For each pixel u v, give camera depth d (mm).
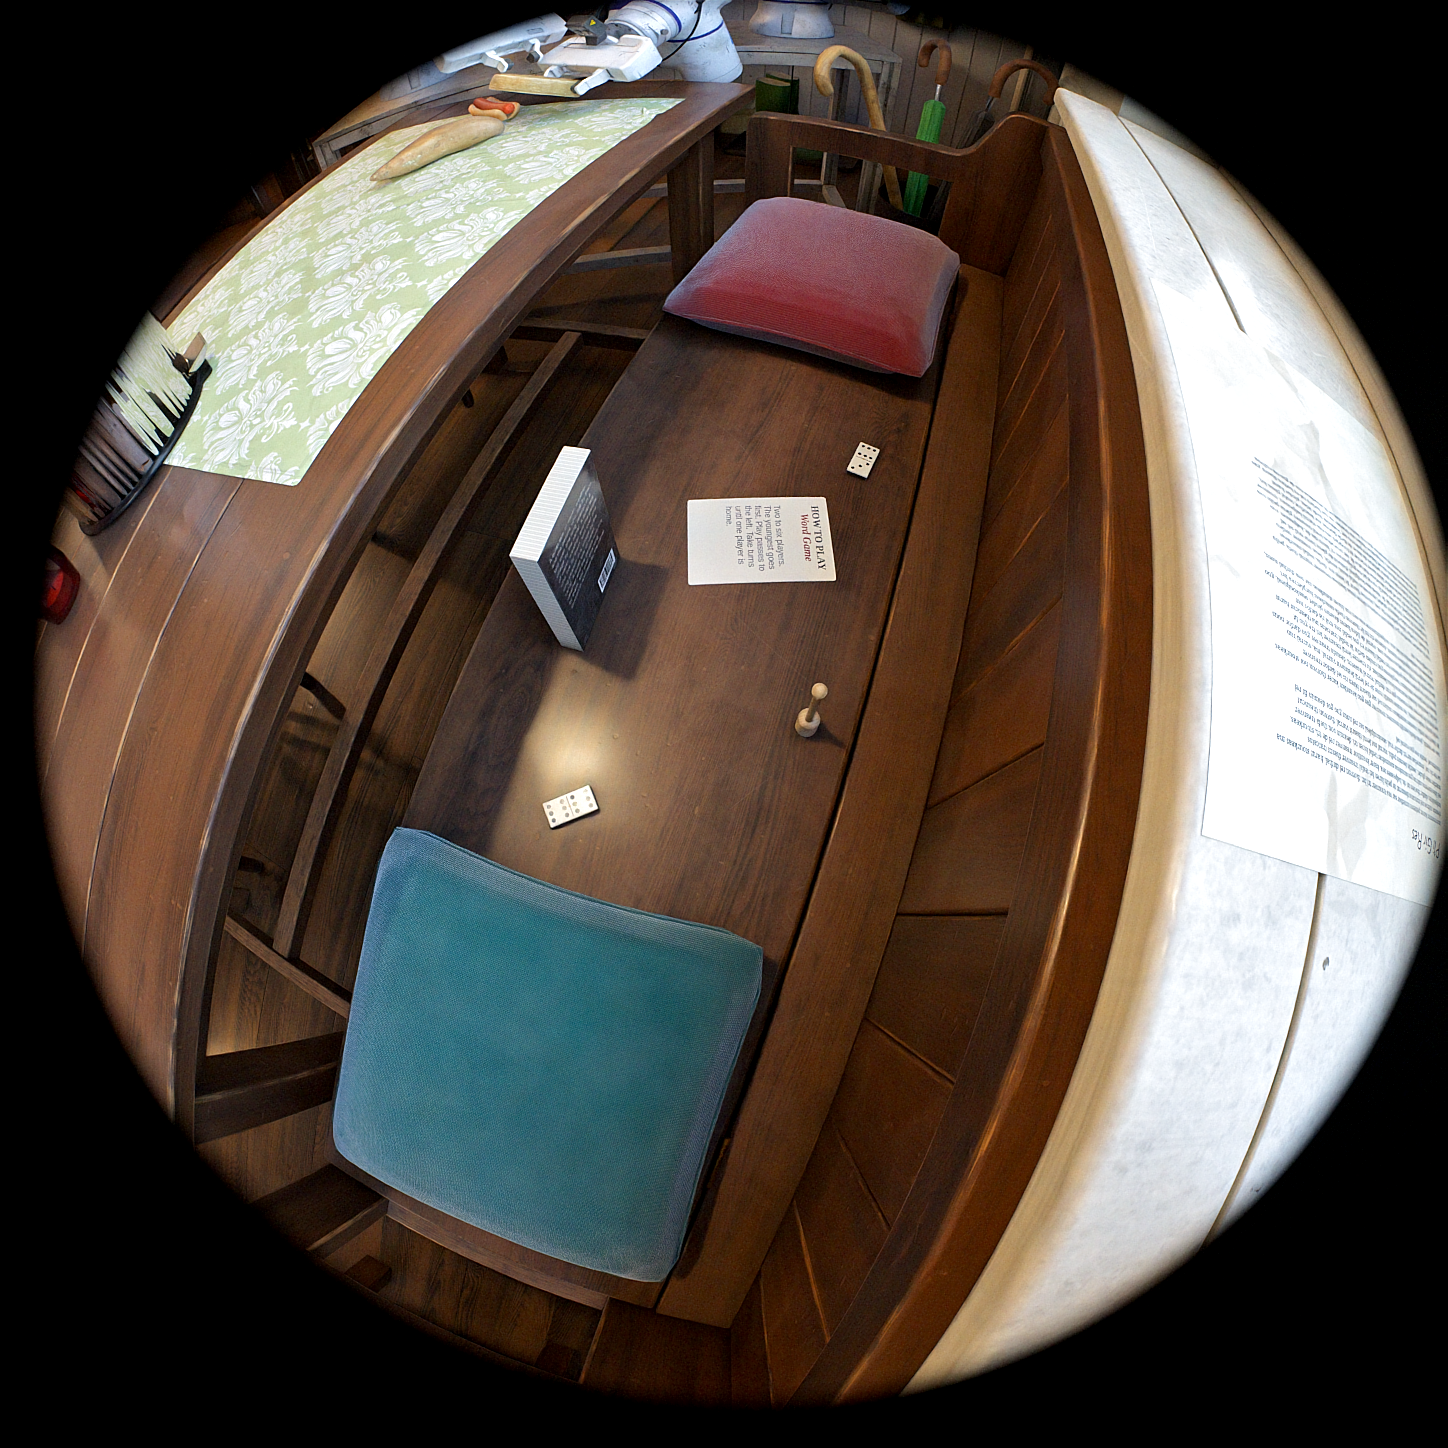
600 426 719
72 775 278
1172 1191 112
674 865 568
